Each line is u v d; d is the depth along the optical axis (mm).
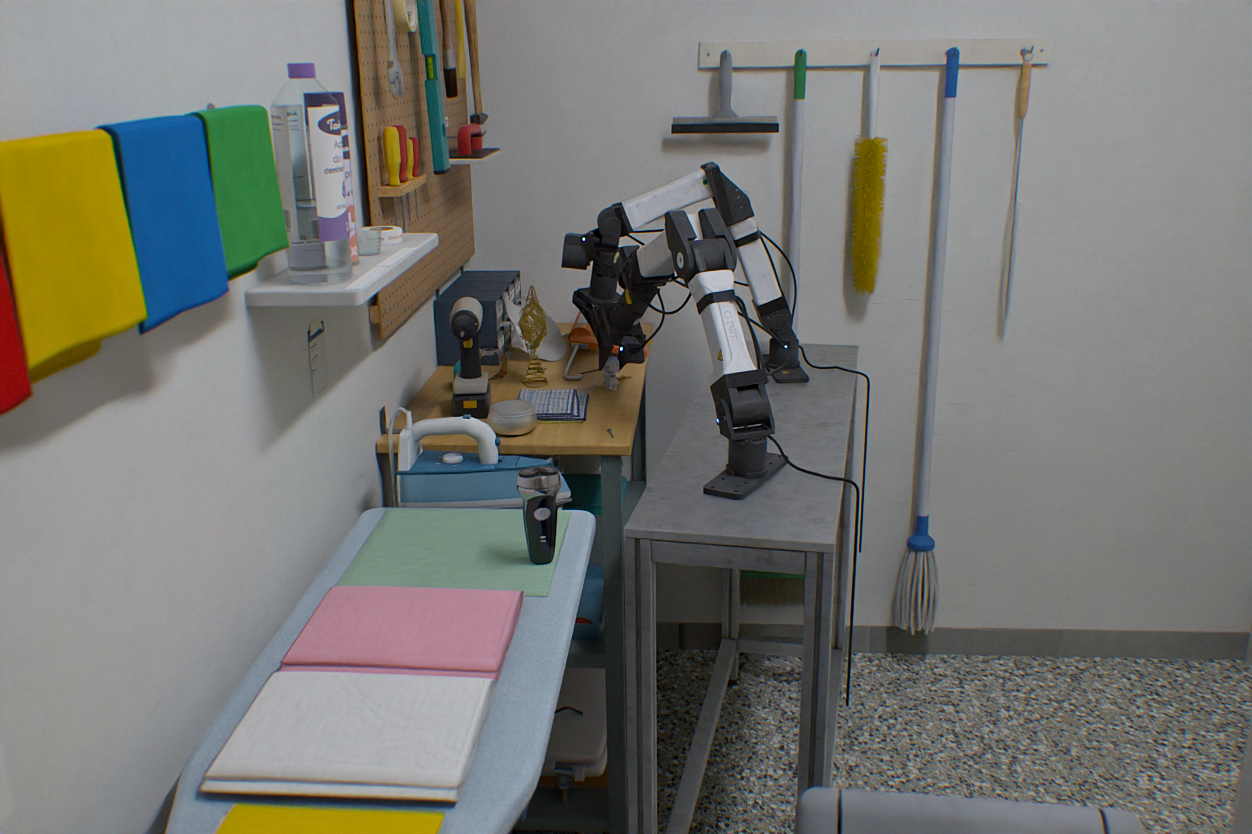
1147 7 2616
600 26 2710
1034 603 3083
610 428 2098
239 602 1468
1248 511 2964
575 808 2328
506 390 2363
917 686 2988
